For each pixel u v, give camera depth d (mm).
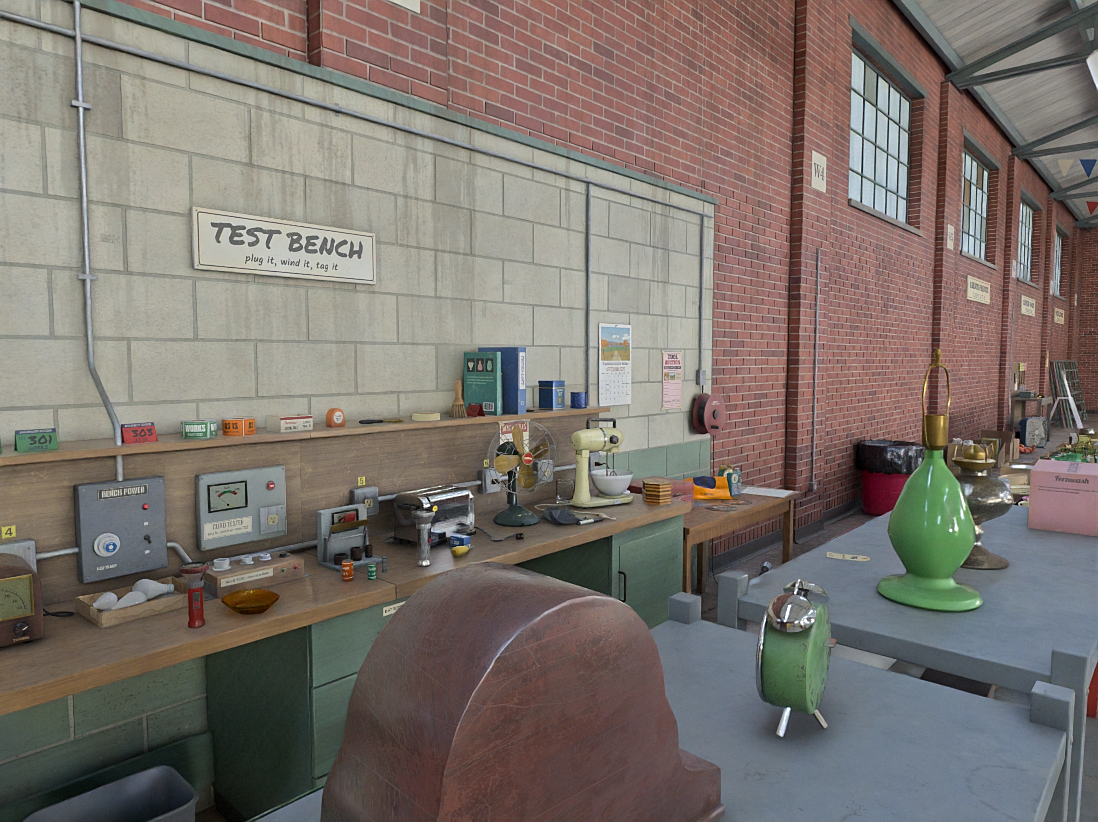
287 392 2635
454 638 394
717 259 5092
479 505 3076
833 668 799
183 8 2394
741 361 5431
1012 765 606
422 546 2286
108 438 2186
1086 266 20385
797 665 629
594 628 420
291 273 2599
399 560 2365
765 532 5885
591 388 3948
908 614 968
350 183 2785
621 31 4155
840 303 6853
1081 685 759
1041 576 1135
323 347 2734
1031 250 15113
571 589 426
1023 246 14490
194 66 2314
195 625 1762
